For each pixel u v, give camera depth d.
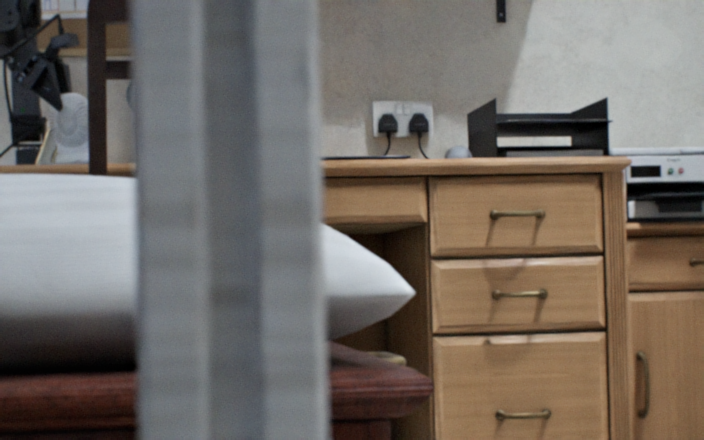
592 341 3.155
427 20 3.832
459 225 3.130
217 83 0.264
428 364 3.132
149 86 0.255
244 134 0.264
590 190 3.167
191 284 0.255
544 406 3.137
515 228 3.144
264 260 0.256
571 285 3.154
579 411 3.145
